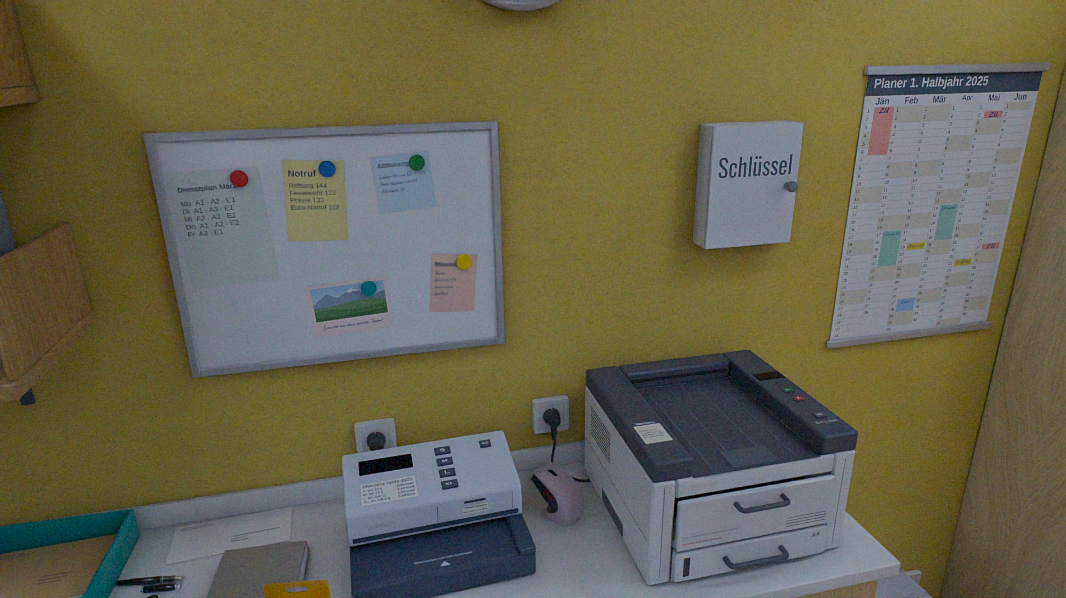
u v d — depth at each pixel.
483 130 1.269
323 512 1.406
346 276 1.296
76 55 1.087
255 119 1.180
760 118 1.413
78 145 1.128
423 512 1.230
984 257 1.677
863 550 1.280
